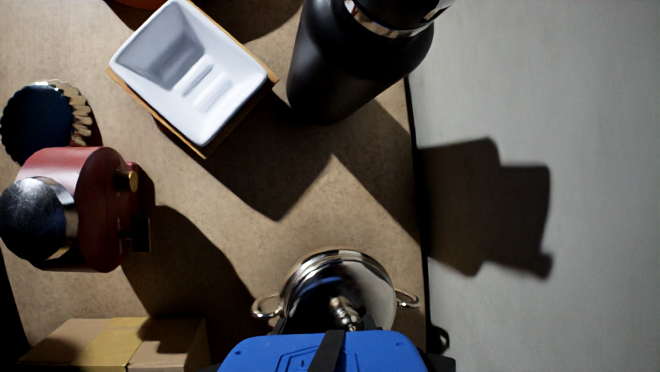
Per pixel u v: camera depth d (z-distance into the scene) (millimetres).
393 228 334
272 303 312
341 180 318
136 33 222
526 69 178
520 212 204
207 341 293
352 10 121
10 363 900
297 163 308
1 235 145
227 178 294
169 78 255
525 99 184
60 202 155
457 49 244
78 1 247
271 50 294
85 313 270
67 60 251
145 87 232
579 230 158
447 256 312
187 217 288
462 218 278
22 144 231
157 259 284
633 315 126
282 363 132
